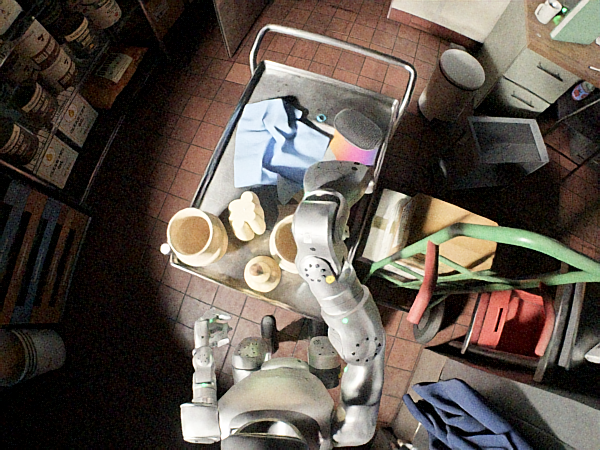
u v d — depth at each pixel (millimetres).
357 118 794
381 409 1491
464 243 951
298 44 1949
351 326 402
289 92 851
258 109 827
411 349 1563
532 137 1275
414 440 1164
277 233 615
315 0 2055
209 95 1856
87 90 1560
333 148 813
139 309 1581
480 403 686
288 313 1598
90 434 1387
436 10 1782
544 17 1138
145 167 1753
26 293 1130
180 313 1585
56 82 1111
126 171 1747
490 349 1149
